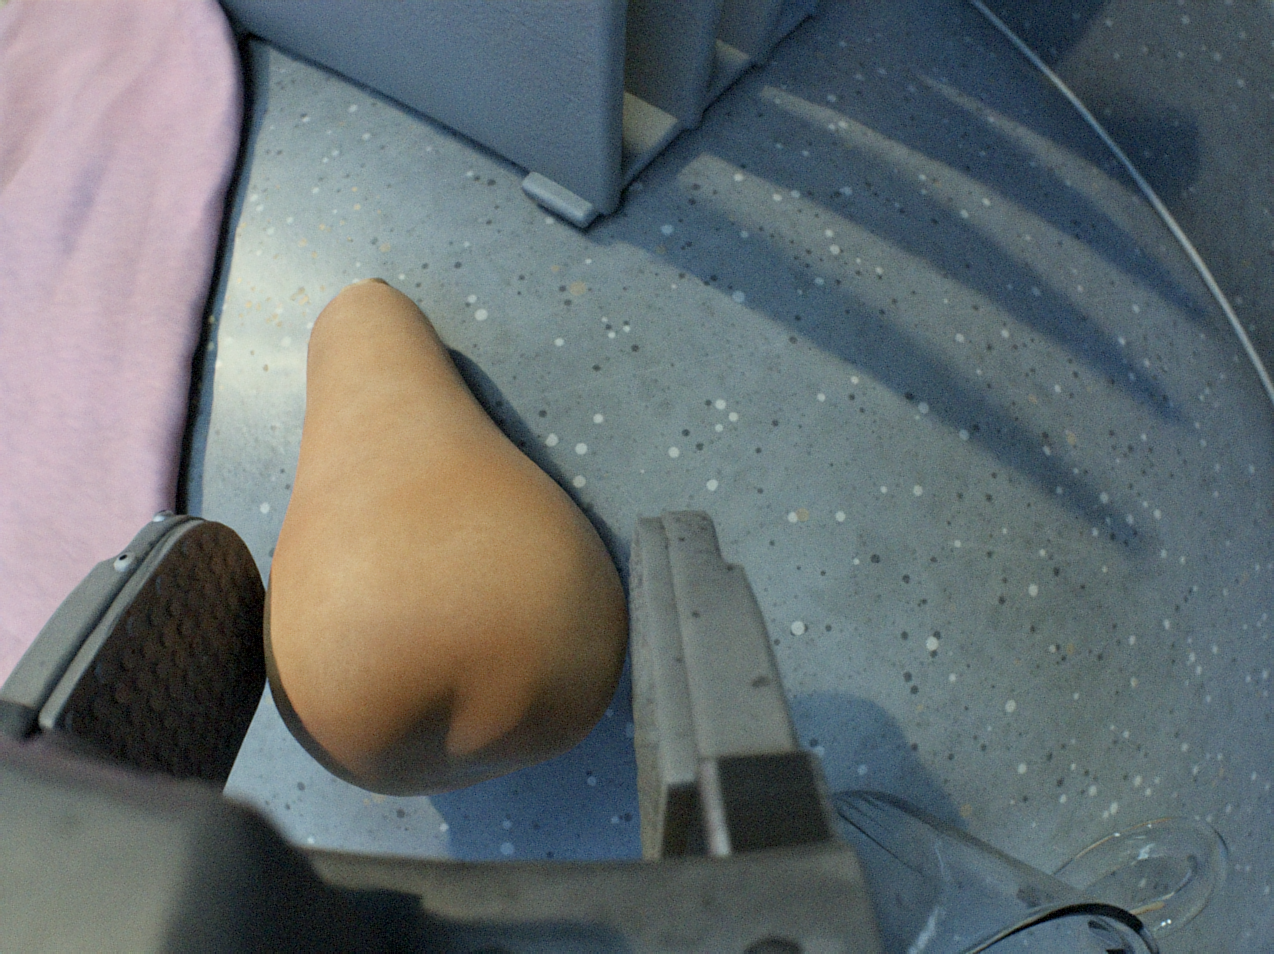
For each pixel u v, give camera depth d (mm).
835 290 169
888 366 165
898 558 153
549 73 123
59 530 141
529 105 137
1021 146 189
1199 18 124
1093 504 159
